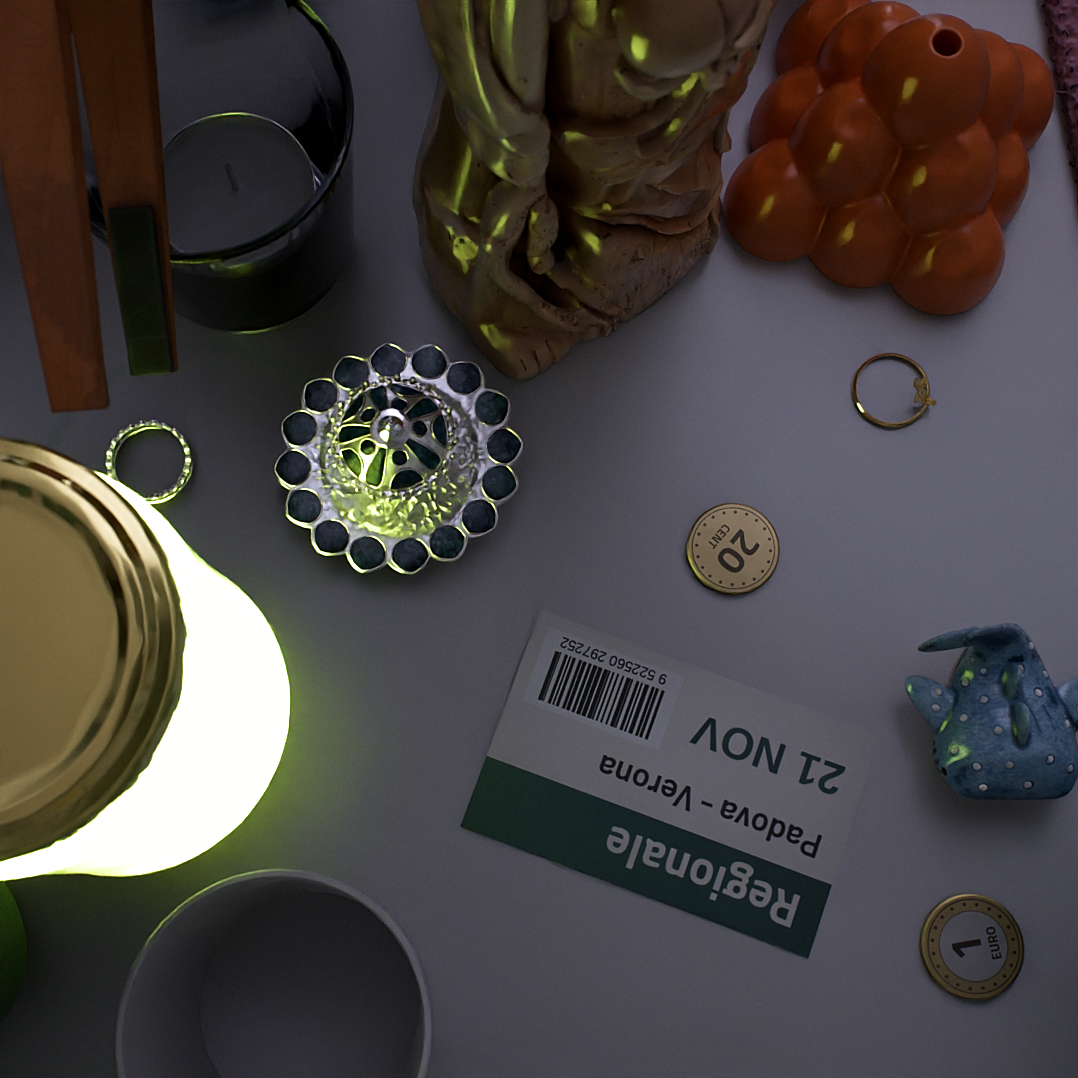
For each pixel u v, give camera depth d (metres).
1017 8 0.419
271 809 0.375
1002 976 0.369
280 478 0.380
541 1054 0.366
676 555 0.389
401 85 0.412
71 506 0.258
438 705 0.381
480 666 0.383
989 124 0.377
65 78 0.251
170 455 0.391
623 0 0.244
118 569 0.256
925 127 0.361
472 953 0.370
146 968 0.315
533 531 0.389
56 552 0.258
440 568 0.387
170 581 0.259
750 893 0.373
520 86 0.272
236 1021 0.362
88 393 0.265
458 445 0.383
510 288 0.360
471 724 0.380
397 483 0.360
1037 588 0.389
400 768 0.378
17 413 0.393
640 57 0.247
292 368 0.396
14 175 0.255
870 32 0.372
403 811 0.376
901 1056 0.367
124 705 0.252
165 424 0.388
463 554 0.388
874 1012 0.369
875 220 0.383
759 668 0.384
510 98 0.278
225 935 0.364
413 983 0.364
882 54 0.359
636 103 0.295
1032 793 0.362
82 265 0.259
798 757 0.379
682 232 0.371
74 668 0.254
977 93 0.357
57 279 0.259
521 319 0.378
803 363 0.399
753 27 0.250
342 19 0.415
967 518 0.392
